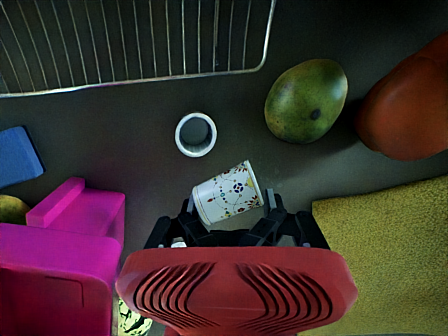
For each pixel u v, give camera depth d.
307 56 0.296
